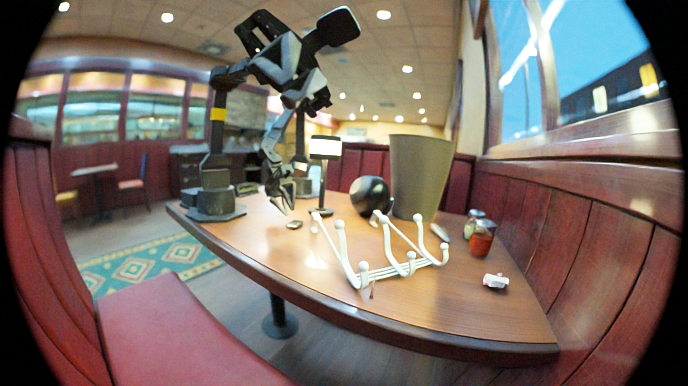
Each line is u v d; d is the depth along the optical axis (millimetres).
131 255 1102
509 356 144
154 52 1813
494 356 155
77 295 148
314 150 592
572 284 144
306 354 776
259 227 504
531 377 127
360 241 485
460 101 1947
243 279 1292
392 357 780
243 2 1519
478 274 339
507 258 397
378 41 2592
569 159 207
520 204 412
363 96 5978
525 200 384
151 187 2486
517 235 397
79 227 993
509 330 180
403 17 1852
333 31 197
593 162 132
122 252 1078
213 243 389
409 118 8470
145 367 195
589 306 91
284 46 135
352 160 1496
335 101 6942
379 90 5180
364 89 5249
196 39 2112
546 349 119
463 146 1788
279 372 344
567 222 196
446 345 185
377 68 3694
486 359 160
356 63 3557
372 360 765
